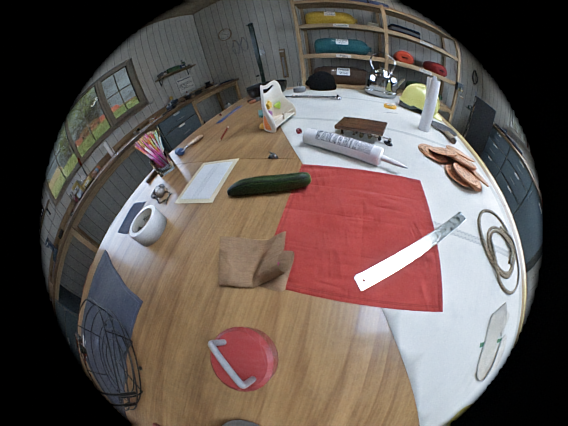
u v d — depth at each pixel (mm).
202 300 247
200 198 395
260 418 133
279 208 335
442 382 107
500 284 145
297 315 219
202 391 157
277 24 1319
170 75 1501
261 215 331
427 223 264
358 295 220
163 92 1568
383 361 161
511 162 603
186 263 292
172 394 145
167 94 1656
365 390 142
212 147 573
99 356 146
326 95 821
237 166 452
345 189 338
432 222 263
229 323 222
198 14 826
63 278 545
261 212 336
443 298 186
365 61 1630
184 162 552
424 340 161
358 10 767
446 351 137
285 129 554
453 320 161
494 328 106
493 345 86
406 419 89
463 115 1499
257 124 633
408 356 155
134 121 1346
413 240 251
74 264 793
